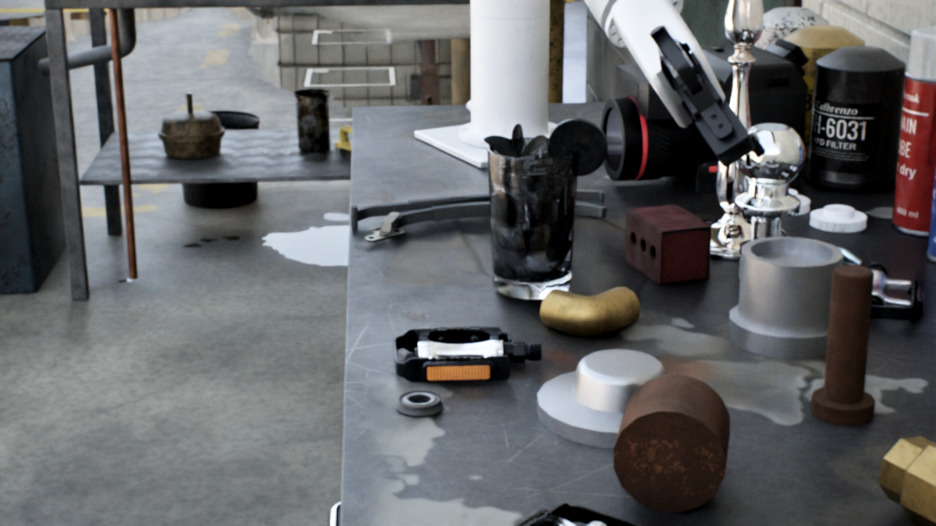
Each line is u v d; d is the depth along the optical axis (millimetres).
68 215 3858
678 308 1300
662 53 1279
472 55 1820
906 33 1858
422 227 1533
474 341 1202
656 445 934
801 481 986
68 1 3690
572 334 1234
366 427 1070
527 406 1103
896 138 1644
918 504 902
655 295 1332
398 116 2020
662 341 1226
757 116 1629
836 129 1632
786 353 1187
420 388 1136
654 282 1366
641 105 1623
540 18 1786
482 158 1766
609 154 1690
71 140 3798
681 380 972
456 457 1023
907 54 1858
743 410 1094
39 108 4070
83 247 3901
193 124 4034
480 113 1824
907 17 1854
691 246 1355
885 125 1625
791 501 960
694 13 3054
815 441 1044
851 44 1743
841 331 1058
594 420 1046
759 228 1339
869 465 1008
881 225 1529
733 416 1084
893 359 1186
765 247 1237
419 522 935
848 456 1021
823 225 1513
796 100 1633
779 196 1322
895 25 1896
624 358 1085
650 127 1628
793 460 1016
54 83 3751
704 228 1354
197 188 4724
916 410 1093
